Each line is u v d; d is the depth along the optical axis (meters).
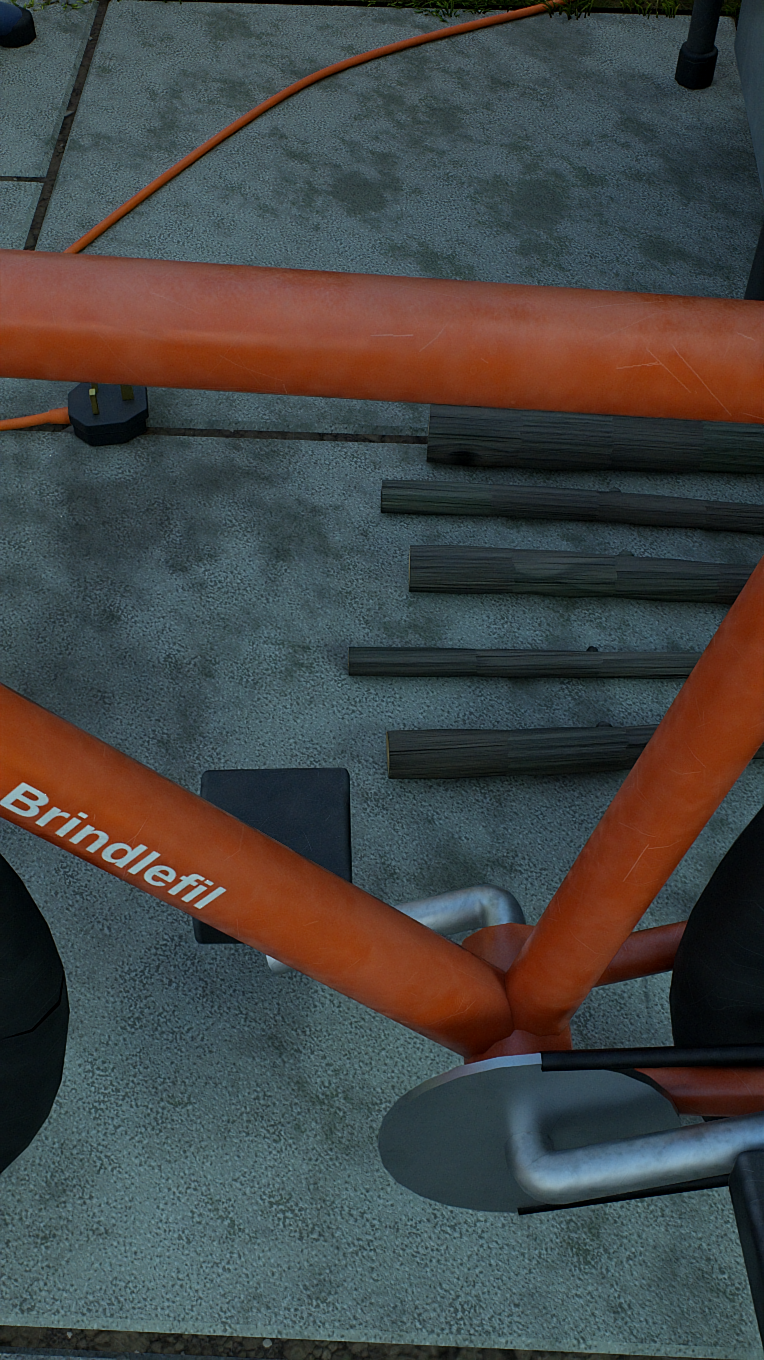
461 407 0.982
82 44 1.349
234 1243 0.687
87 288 0.332
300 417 1.036
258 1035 0.751
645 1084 0.507
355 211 1.188
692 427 0.978
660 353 0.342
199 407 1.042
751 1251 0.466
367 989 0.513
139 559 0.953
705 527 0.965
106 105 1.283
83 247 1.152
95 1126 0.721
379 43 1.350
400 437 1.031
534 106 1.286
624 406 0.351
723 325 0.344
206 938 0.644
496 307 0.340
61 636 0.912
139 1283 0.675
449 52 1.341
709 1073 0.536
